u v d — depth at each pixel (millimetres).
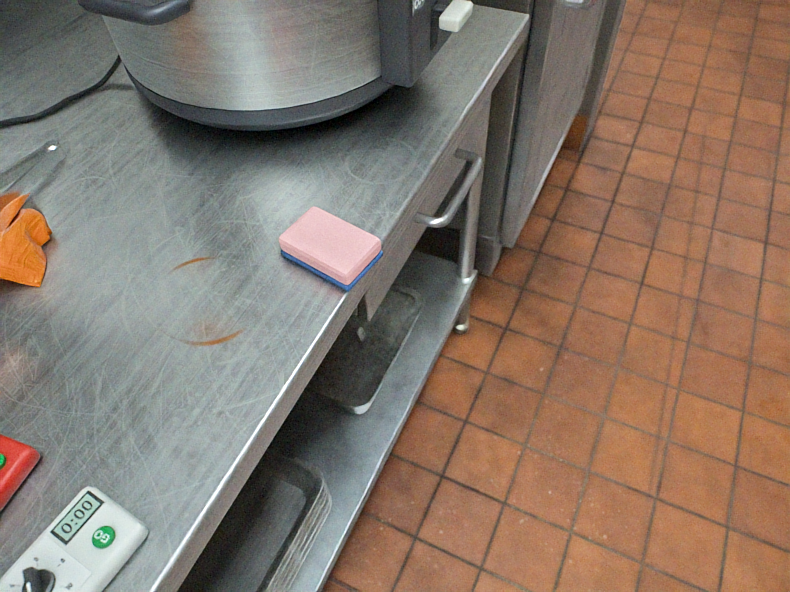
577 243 1871
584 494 1390
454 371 1606
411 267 1522
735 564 1285
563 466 1433
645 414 1507
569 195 2005
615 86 2377
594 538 1329
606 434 1478
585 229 1906
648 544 1317
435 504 1389
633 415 1507
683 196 1981
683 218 1919
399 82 773
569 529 1343
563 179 2055
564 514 1364
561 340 1653
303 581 1076
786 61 2436
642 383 1561
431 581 1288
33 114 850
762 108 2253
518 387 1568
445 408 1539
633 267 1803
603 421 1500
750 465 1416
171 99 844
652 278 1774
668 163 2084
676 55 2495
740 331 1648
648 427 1485
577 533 1337
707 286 1748
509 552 1318
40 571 446
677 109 2270
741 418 1490
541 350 1635
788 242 1839
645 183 2026
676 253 1830
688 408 1513
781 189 1983
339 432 1251
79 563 454
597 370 1590
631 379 1570
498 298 1751
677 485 1394
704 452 1440
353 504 1157
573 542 1326
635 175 2053
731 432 1469
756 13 2676
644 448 1453
